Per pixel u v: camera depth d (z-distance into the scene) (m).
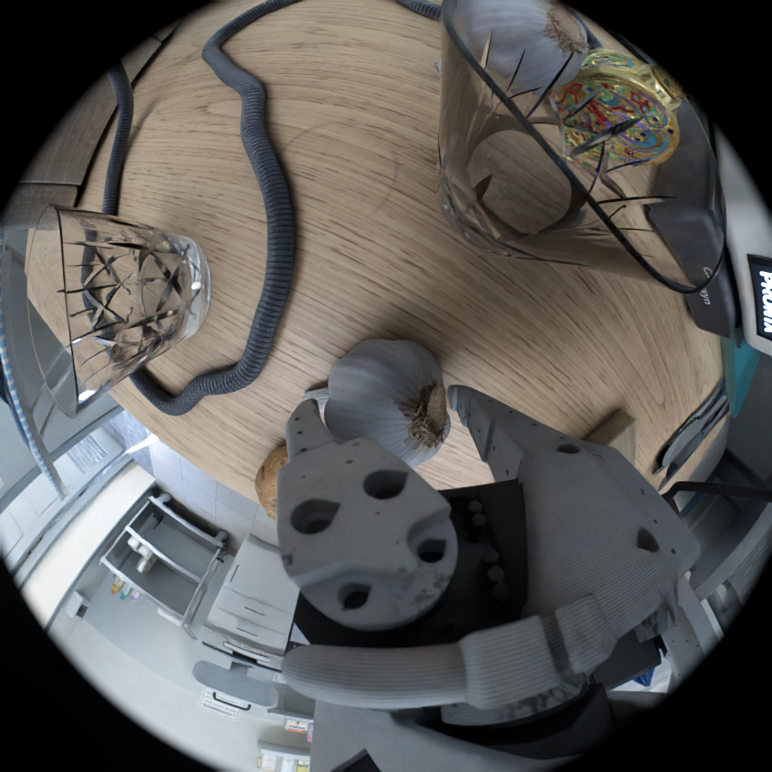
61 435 0.419
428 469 0.142
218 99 0.051
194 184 0.077
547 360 0.112
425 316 0.107
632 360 0.108
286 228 0.083
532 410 0.124
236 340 0.114
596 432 0.126
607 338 0.104
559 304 0.100
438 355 0.114
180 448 0.150
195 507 1.470
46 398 0.318
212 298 0.104
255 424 0.134
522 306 0.102
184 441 0.146
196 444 0.146
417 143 0.074
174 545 1.330
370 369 0.070
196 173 0.074
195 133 0.061
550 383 0.117
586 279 0.093
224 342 0.114
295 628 1.026
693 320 0.088
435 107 0.063
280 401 0.127
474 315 0.106
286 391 0.124
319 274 0.101
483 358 0.114
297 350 0.115
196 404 0.124
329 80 0.055
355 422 0.073
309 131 0.070
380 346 0.079
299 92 0.058
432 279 0.100
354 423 0.073
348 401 0.073
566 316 0.102
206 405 0.131
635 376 0.112
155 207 0.079
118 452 1.220
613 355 0.108
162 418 0.139
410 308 0.106
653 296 0.089
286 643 0.896
